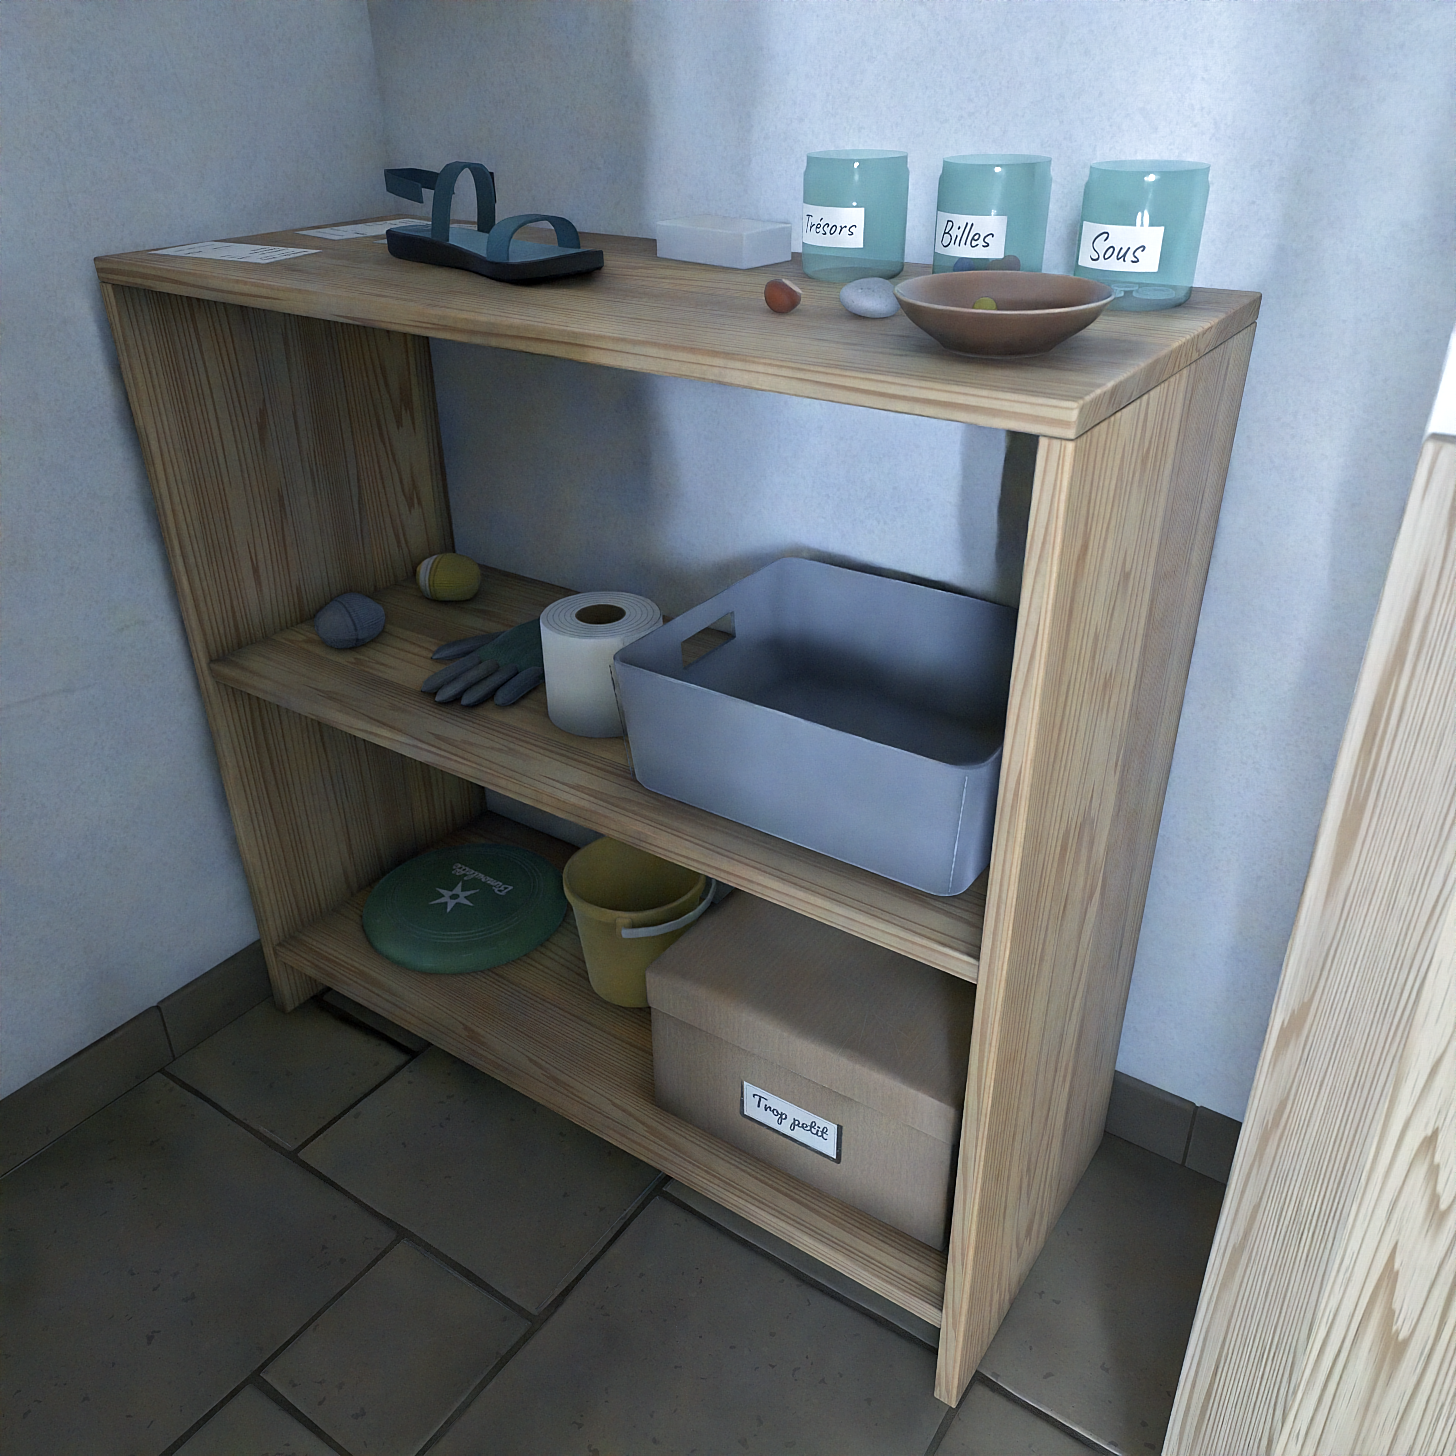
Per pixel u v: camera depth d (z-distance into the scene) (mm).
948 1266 993
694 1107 1191
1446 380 533
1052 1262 1186
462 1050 1302
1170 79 900
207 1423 1064
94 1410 1077
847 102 1039
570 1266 1187
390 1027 1473
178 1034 1423
